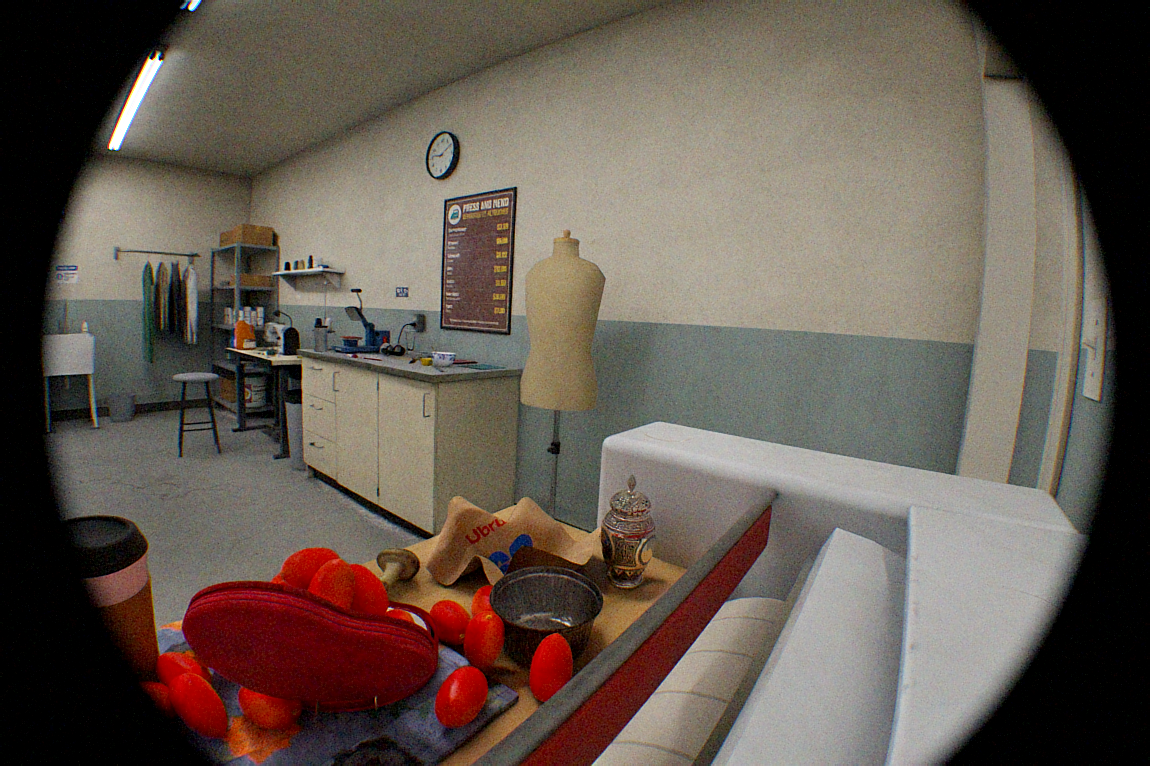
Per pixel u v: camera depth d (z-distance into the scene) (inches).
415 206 123.53
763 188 71.07
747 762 5.70
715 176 75.47
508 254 103.69
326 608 7.73
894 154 59.88
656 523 19.05
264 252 188.62
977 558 9.88
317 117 133.63
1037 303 51.07
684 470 18.19
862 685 7.39
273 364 130.59
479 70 106.16
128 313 165.96
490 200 106.17
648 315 84.22
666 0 77.00
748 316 73.74
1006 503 13.51
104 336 159.30
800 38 65.61
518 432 105.19
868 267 63.15
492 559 17.46
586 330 74.31
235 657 7.60
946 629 7.28
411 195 124.42
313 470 124.46
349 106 126.38
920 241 58.97
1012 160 46.92
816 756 5.82
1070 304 20.06
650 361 84.48
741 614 14.02
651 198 82.57
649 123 81.85
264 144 155.78
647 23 80.55
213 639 7.18
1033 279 46.93
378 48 95.91
